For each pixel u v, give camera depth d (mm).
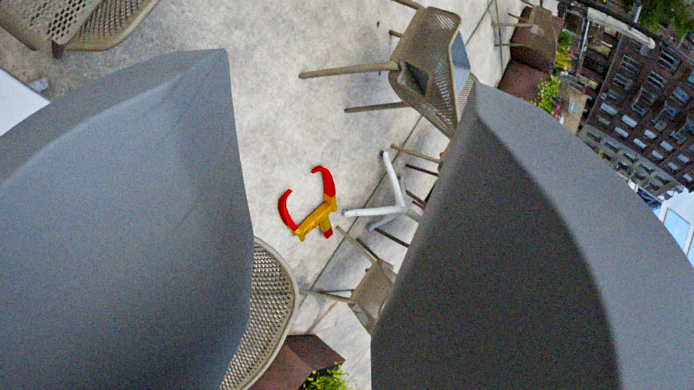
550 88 3850
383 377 63
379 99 2079
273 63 1307
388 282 2111
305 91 1543
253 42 1171
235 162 68
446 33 1108
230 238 65
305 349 2594
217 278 57
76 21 352
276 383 2331
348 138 2021
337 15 1432
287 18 1230
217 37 1035
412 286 50
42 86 550
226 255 61
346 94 1797
